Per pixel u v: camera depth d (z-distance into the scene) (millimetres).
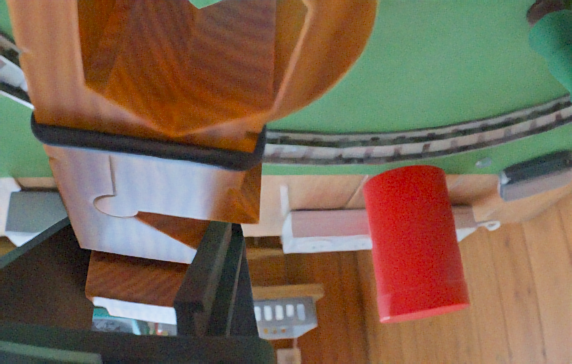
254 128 63
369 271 1597
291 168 472
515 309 780
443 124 414
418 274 445
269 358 61
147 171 73
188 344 62
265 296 965
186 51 74
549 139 458
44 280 91
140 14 68
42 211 447
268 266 1033
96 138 63
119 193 80
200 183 77
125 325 1013
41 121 61
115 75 60
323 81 55
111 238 98
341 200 570
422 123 410
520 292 770
